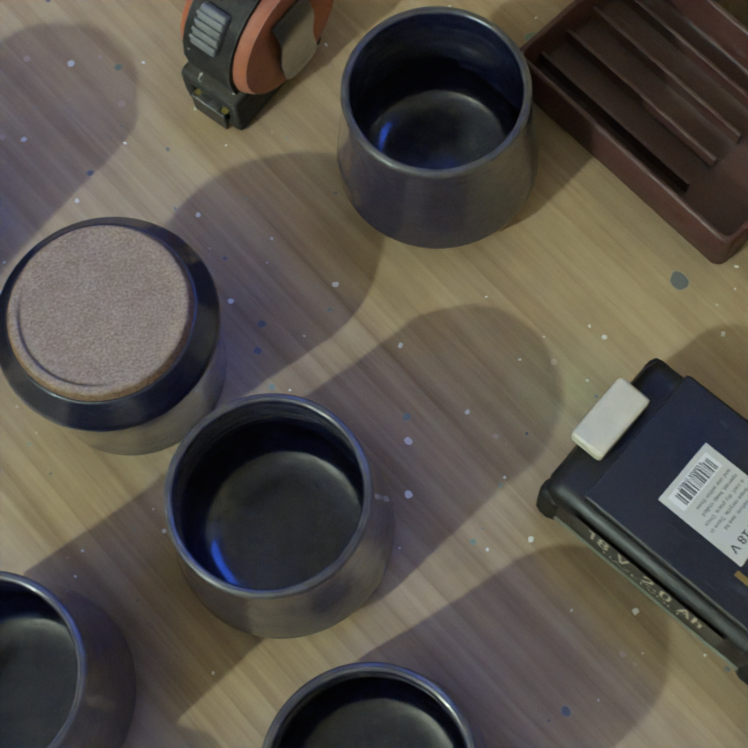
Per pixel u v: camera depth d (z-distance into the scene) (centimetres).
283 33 65.3
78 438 64.3
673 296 66.9
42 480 64.4
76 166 69.2
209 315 59.6
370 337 66.4
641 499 58.7
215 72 66.1
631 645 61.9
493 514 63.7
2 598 60.7
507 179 63.3
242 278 67.3
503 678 61.5
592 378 65.7
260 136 69.6
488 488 64.1
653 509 58.6
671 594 59.3
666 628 62.1
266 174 69.0
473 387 65.6
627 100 69.7
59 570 63.1
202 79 67.7
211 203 68.5
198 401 61.8
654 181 65.7
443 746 59.8
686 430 59.6
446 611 62.4
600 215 68.2
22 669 61.0
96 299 58.9
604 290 67.0
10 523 63.8
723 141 69.0
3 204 68.6
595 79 70.1
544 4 71.8
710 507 58.6
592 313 66.6
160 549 63.4
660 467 59.2
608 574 62.9
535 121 69.7
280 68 68.3
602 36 70.8
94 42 71.3
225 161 69.2
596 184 68.7
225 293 67.1
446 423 65.0
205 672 61.7
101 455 64.7
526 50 67.9
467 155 68.3
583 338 66.3
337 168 67.1
